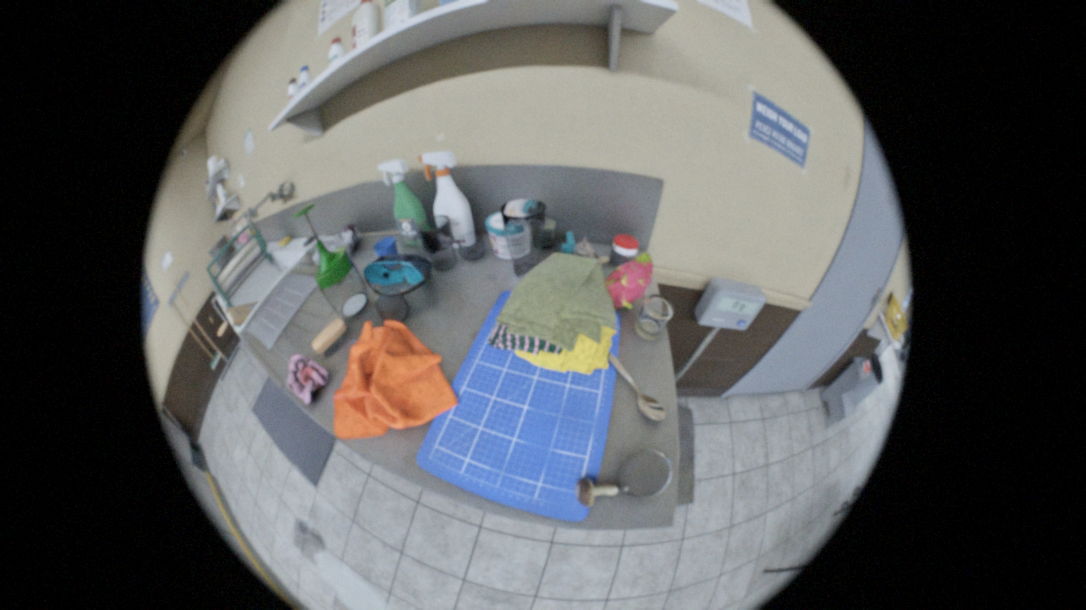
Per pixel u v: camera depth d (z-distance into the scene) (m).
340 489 0.747
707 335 0.681
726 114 0.289
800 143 0.212
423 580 0.469
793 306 0.527
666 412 0.296
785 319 0.588
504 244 0.543
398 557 0.543
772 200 0.367
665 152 0.415
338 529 0.559
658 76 0.295
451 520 0.743
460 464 0.262
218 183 0.545
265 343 0.400
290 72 0.256
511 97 0.409
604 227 0.583
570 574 0.535
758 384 0.925
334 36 0.215
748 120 0.269
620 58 0.291
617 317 0.430
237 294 0.646
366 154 0.552
